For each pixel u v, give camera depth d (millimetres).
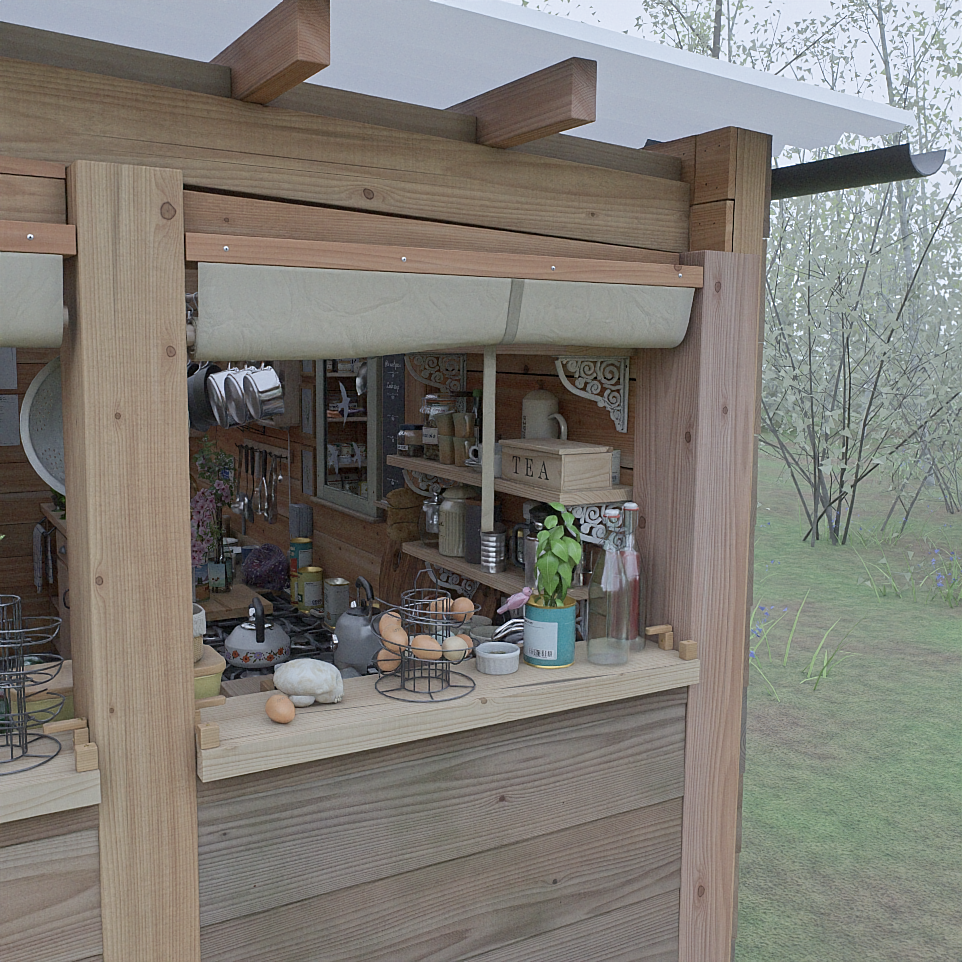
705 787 2136
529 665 1995
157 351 1482
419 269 1676
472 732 1834
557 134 1935
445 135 1820
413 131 1788
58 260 1406
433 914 1836
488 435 1885
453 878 1851
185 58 1585
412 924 1816
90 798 1476
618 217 1991
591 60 1607
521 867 1925
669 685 2013
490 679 1910
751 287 2044
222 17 1511
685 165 2087
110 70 1533
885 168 1967
